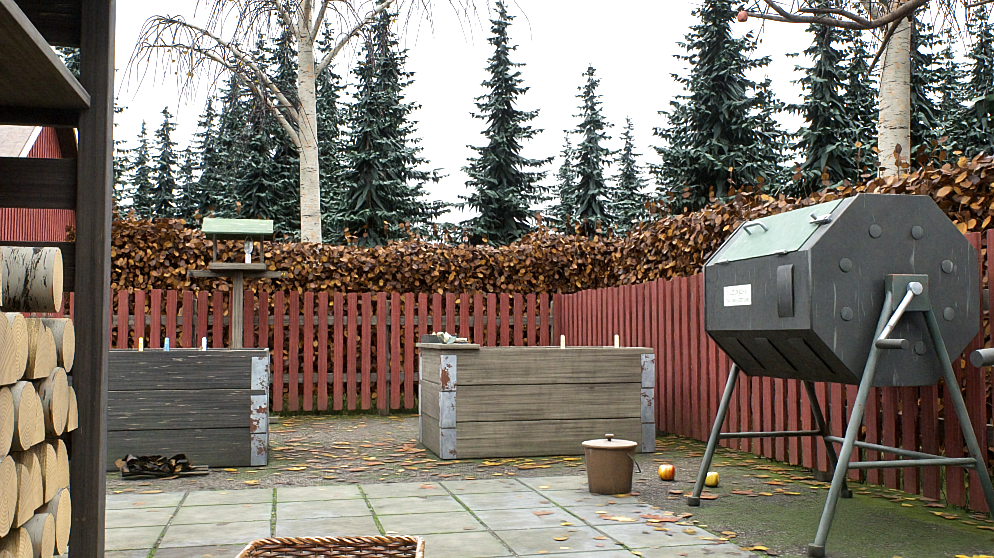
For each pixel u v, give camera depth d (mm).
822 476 4099
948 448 3250
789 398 4269
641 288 6041
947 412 3257
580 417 5016
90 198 1637
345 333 7922
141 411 4493
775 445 4717
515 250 8345
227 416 4585
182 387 4545
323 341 7295
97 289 1631
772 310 3068
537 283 8335
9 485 1188
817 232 2919
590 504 3555
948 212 4275
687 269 6771
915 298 2844
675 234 7120
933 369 2918
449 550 2803
